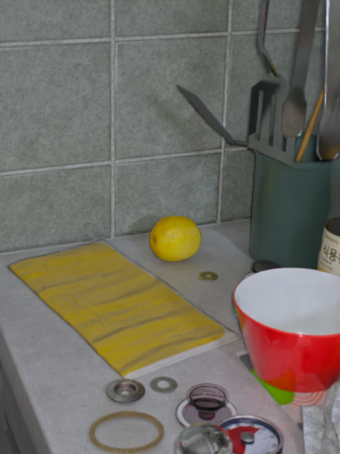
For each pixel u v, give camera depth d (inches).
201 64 42.73
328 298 34.30
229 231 45.93
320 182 39.08
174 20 41.25
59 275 40.05
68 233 43.58
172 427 29.77
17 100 39.78
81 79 40.59
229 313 37.49
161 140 43.56
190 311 37.09
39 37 39.00
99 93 41.23
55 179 42.11
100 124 41.89
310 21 32.19
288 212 39.75
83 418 30.12
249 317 30.75
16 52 38.87
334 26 30.51
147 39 41.06
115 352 33.90
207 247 43.93
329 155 31.99
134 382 31.95
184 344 34.52
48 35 39.13
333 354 30.47
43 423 29.78
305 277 34.59
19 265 40.91
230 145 45.27
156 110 42.77
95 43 40.19
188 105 43.36
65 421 29.92
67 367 33.13
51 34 39.16
